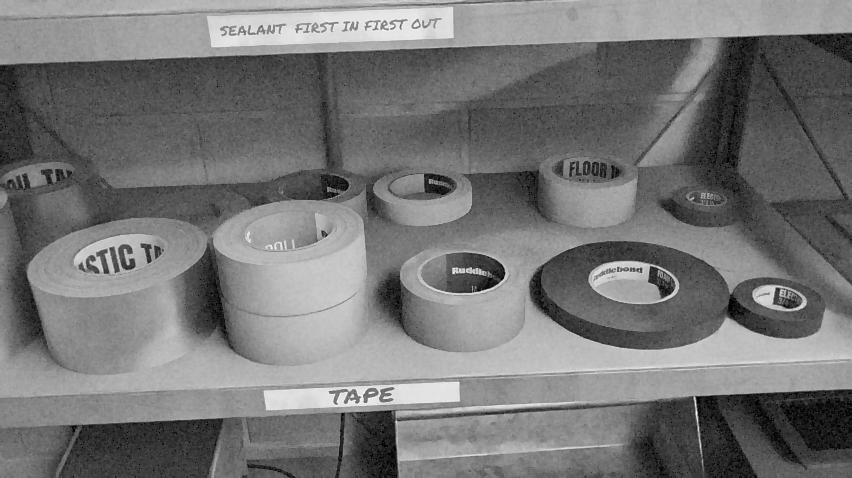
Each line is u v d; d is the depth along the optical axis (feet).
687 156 3.583
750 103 3.485
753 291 2.414
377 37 1.770
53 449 4.182
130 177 3.530
